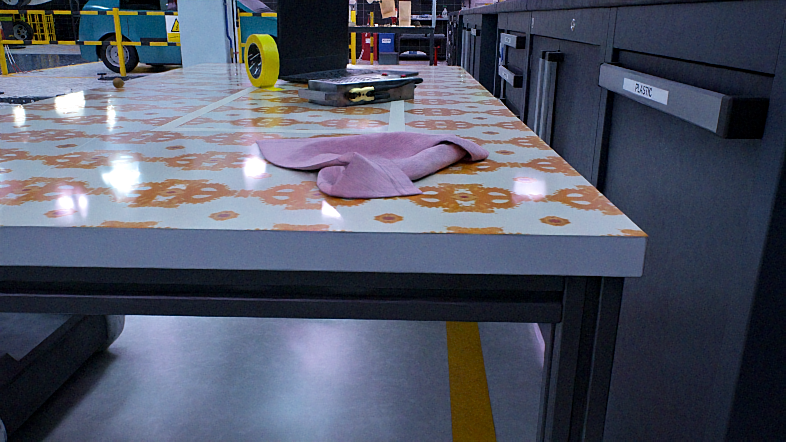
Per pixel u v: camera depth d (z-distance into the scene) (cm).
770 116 64.1
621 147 116.4
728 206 74.9
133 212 52.7
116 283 52.7
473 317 51.8
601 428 54.9
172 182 62.3
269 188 60.5
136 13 918.4
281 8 152.0
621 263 49.0
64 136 84.8
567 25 159.6
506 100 286.1
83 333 162.5
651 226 100.0
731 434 71.8
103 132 87.9
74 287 52.9
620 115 117.6
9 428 134.2
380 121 99.7
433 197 58.1
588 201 57.4
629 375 108.6
